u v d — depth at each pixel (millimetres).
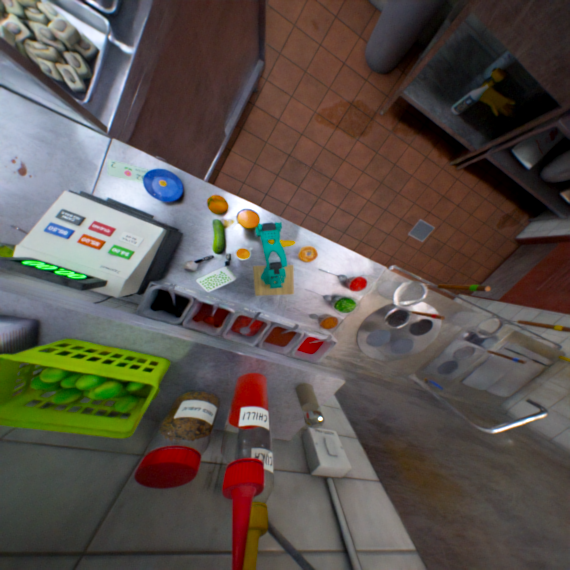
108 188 585
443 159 1435
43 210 586
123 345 281
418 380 1007
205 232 664
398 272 1744
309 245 724
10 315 247
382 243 1623
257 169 1318
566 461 878
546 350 1117
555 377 1141
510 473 613
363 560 272
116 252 511
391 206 1518
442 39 843
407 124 1325
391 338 933
